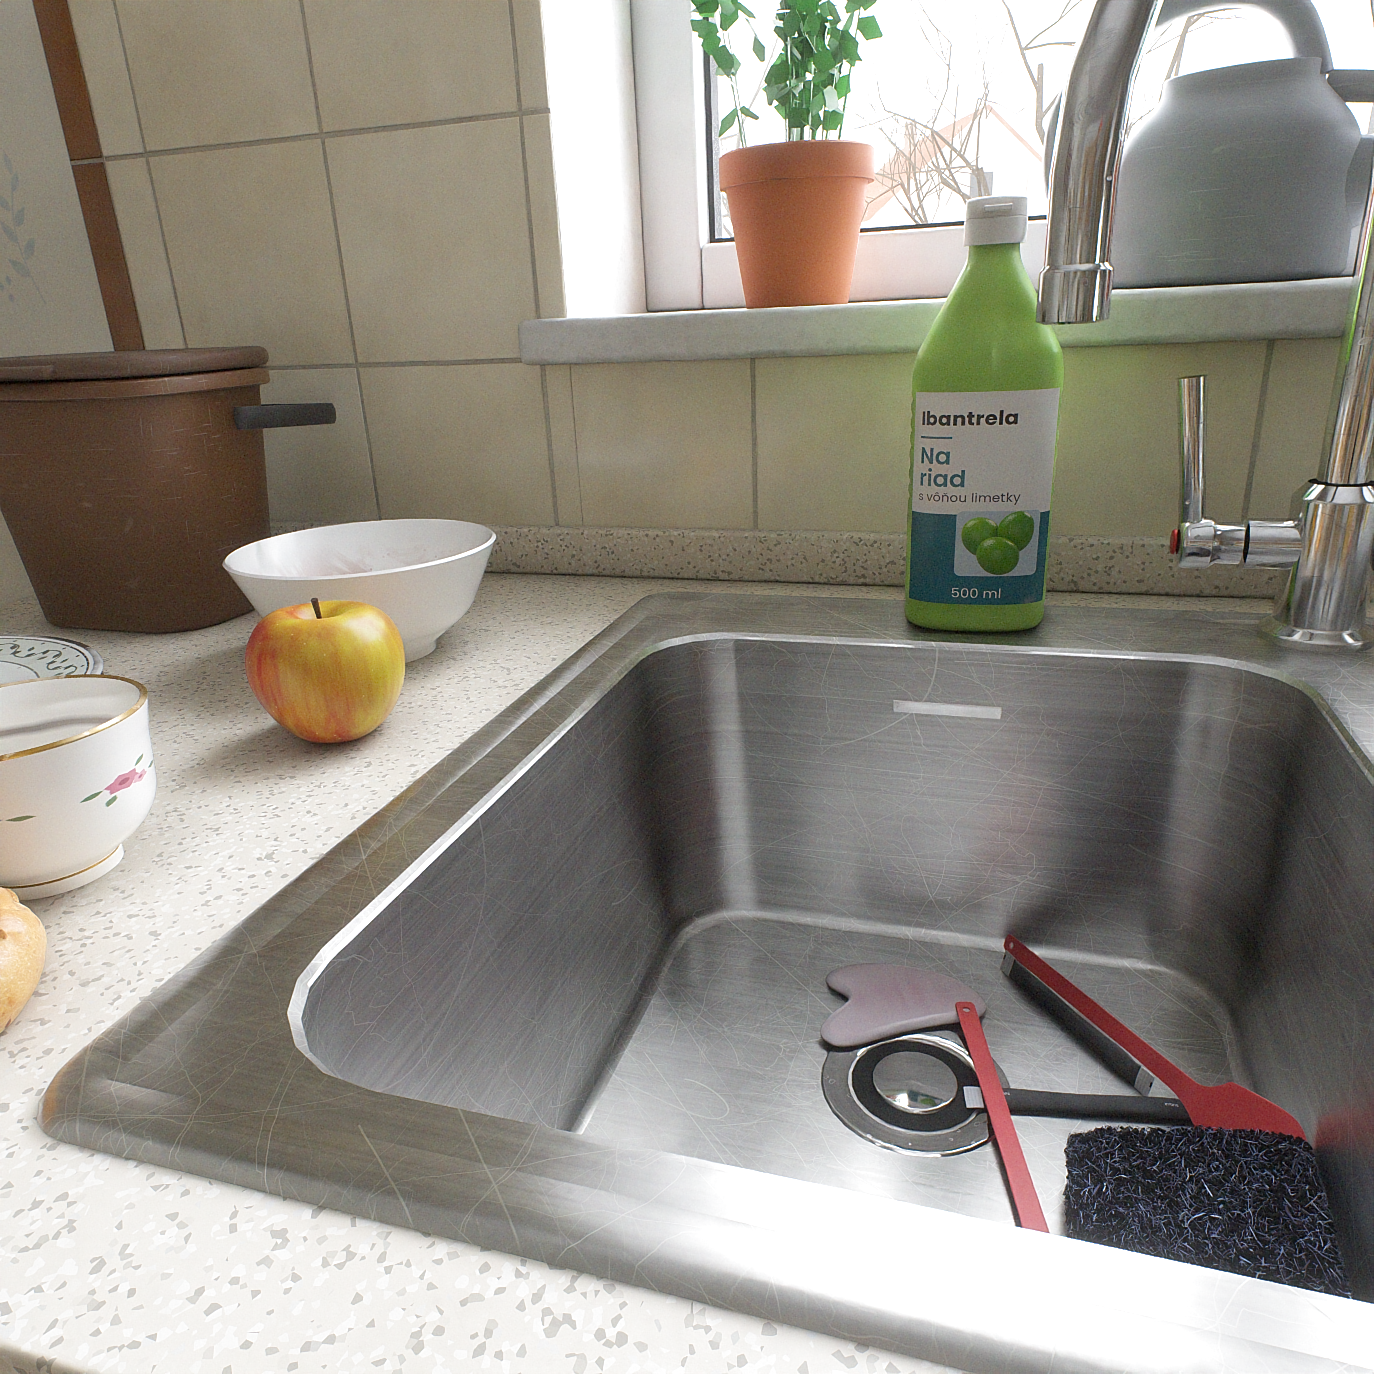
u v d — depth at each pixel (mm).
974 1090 490
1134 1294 195
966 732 573
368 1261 212
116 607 658
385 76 686
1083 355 618
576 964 489
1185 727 536
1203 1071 501
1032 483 542
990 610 568
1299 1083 427
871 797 601
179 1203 229
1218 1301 193
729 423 697
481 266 711
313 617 476
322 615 478
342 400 781
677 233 824
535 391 731
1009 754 569
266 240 753
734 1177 225
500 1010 418
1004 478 542
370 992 334
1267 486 613
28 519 649
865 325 630
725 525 723
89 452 612
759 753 615
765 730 610
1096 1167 416
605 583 731
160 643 641
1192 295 574
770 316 645
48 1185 236
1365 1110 361
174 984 299
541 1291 204
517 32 651
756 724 611
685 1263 204
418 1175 228
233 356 643
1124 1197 402
